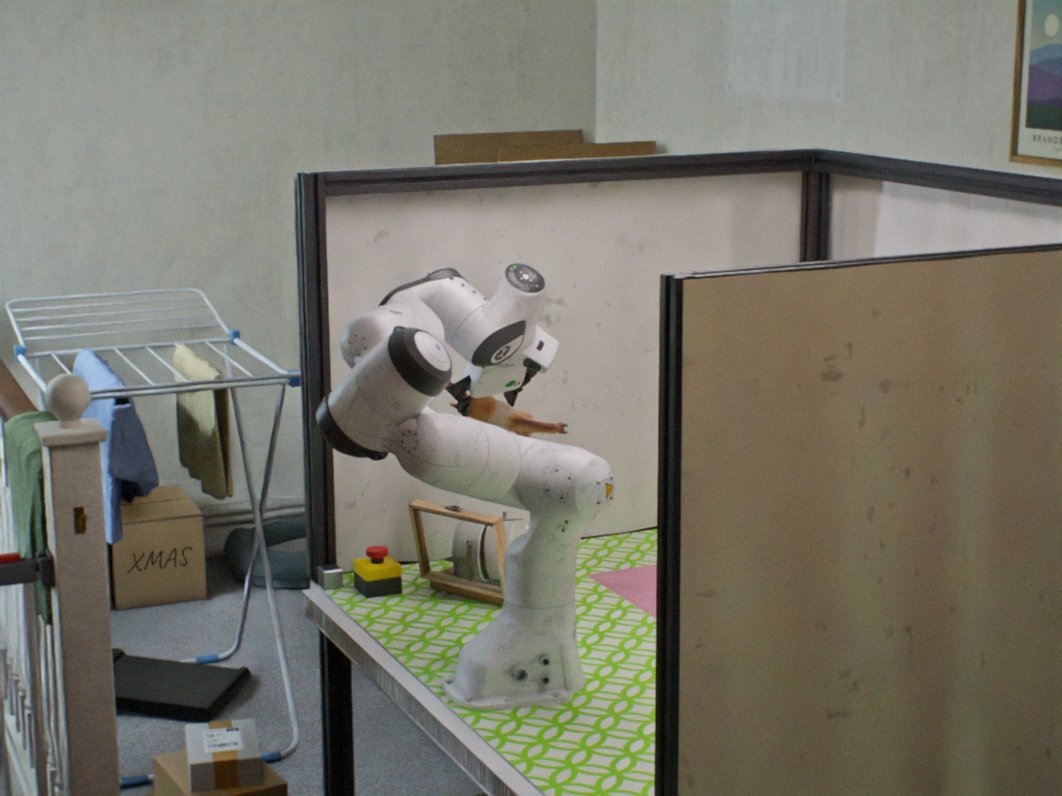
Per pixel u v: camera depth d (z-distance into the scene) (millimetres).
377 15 5685
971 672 2225
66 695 3253
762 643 2088
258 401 5789
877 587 2138
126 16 5386
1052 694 2289
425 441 2502
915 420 2113
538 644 2737
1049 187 2948
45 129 5361
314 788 4115
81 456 3174
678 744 2082
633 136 5807
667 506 2041
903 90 4421
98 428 3182
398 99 5768
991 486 2189
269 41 5568
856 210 3535
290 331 5783
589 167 3358
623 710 2708
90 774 3300
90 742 3288
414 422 2517
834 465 2069
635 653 2942
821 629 2110
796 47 4855
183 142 5527
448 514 3139
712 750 2075
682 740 2059
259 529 4456
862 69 4576
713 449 2001
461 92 5846
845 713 2146
